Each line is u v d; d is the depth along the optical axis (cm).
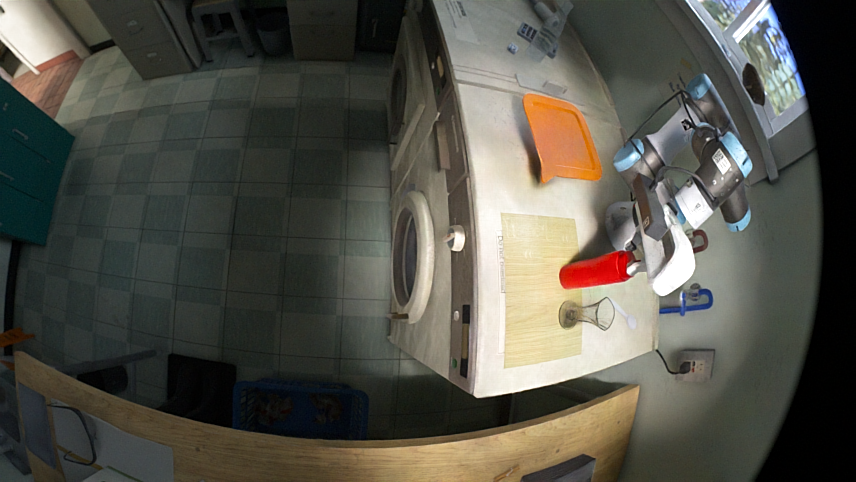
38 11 131.2
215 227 153.7
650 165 32.9
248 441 48.5
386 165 161.1
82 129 176.9
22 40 152.8
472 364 47.1
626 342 42.8
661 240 22.7
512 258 48.9
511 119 57.2
